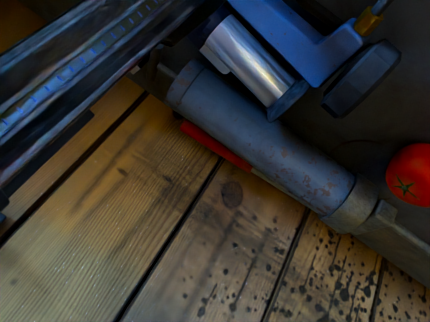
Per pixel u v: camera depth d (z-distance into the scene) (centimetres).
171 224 50.6
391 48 34.3
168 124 58.1
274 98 40.5
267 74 39.9
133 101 57.9
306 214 60.1
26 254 42.6
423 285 61.9
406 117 41.3
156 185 52.5
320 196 45.2
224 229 53.3
